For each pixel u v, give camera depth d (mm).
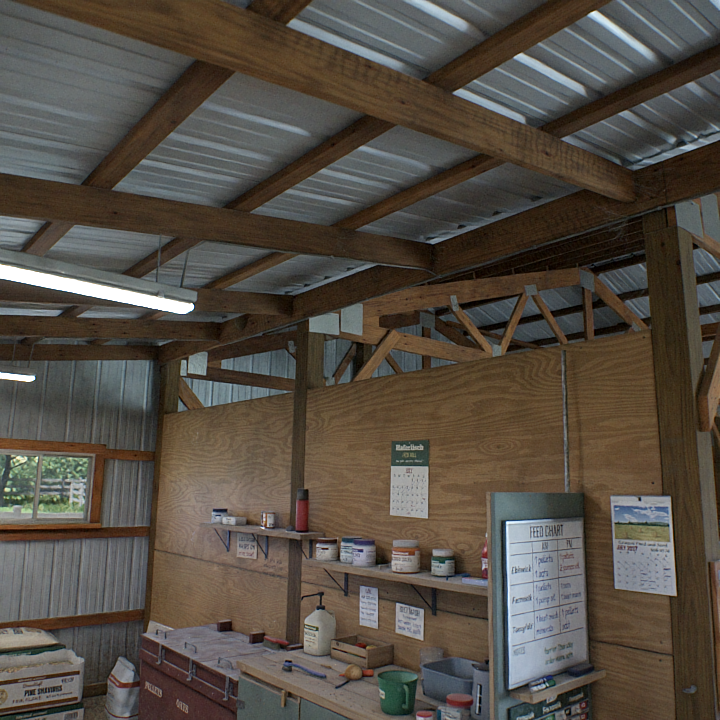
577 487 2639
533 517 2361
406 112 1698
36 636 4606
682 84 1910
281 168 2373
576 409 2695
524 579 2255
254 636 4127
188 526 5221
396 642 3285
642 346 2512
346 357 7655
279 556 4185
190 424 5452
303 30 1558
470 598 2970
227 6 1356
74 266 2152
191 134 2035
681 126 2321
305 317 4297
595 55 1782
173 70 1667
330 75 1531
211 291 4015
